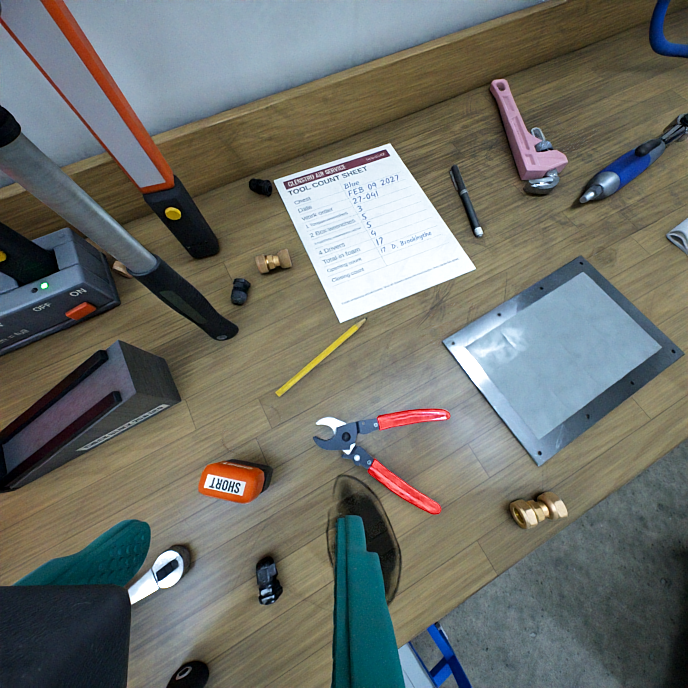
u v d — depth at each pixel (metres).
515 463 0.320
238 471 0.254
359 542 0.100
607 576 1.036
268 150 0.440
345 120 0.459
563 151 0.479
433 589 0.282
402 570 0.287
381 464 0.310
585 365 0.352
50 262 0.330
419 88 0.474
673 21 0.604
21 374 0.354
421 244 0.415
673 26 0.598
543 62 0.557
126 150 0.253
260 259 0.381
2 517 0.303
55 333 0.372
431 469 0.318
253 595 0.280
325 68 0.400
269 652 0.266
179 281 0.242
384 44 0.411
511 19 0.451
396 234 0.421
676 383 0.349
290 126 0.425
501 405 0.337
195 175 0.419
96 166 0.351
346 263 0.404
